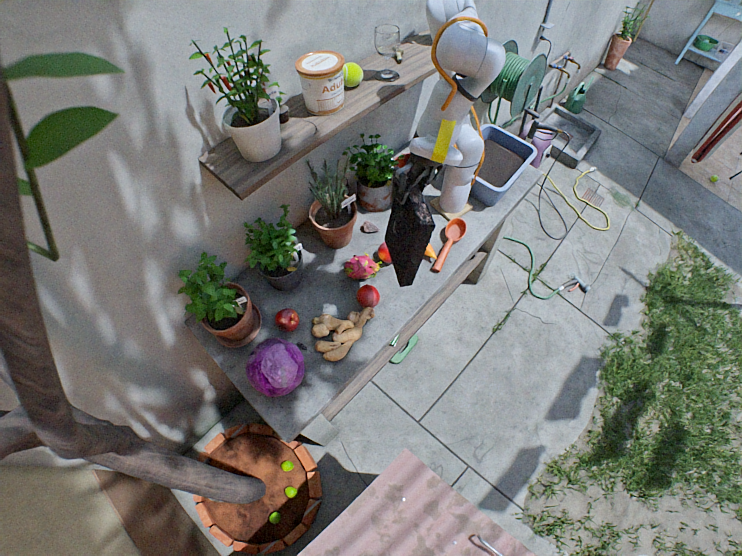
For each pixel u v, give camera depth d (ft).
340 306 3.774
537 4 5.117
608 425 5.527
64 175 1.898
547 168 8.515
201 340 3.621
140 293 3.037
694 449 5.095
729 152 9.120
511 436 5.591
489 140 4.681
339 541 3.162
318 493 4.972
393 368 6.249
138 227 2.636
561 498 5.009
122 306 2.940
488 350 6.343
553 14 5.825
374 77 3.146
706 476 4.858
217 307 2.952
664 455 5.139
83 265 2.389
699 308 6.498
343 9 2.746
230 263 3.801
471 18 1.730
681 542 4.392
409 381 6.129
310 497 4.949
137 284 2.952
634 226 7.614
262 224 3.399
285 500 5.013
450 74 2.693
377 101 2.957
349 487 5.307
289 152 2.663
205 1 1.899
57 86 1.562
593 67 10.995
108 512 3.416
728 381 5.578
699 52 11.128
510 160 4.463
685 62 12.118
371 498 3.285
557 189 8.019
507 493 5.139
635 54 12.166
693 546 4.397
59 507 2.830
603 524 4.714
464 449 5.537
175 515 4.650
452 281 5.778
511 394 5.938
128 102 1.972
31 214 1.841
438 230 4.205
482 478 5.304
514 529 4.843
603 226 7.616
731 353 5.891
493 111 6.607
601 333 6.383
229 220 3.412
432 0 2.224
